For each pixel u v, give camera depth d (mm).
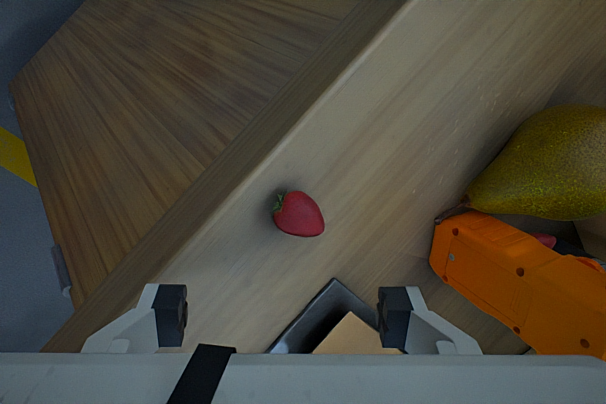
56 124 557
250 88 361
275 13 401
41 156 530
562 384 140
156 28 539
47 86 656
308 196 267
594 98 387
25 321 1089
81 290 345
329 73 272
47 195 466
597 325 265
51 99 616
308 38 353
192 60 443
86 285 345
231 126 348
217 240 270
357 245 327
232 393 134
